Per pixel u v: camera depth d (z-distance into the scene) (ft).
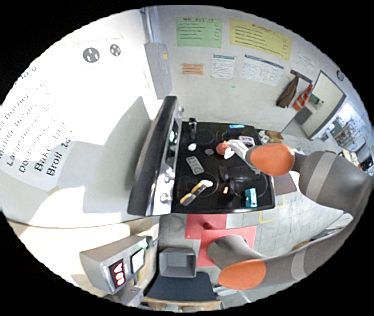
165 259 2.969
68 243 0.397
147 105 2.610
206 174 1.975
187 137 2.459
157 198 1.091
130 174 2.132
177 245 3.634
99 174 1.269
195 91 4.657
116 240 1.210
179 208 1.672
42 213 0.335
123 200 1.809
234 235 1.524
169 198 1.148
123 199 1.813
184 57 2.819
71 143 0.802
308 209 3.578
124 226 1.573
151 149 1.260
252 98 4.507
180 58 2.877
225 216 4.277
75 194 0.826
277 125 5.988
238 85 3.939
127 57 1.097
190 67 3.331
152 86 2.637
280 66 2.087
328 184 0.271
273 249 2.747
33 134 0.342
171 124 1.649
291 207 3.980
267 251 2.772
